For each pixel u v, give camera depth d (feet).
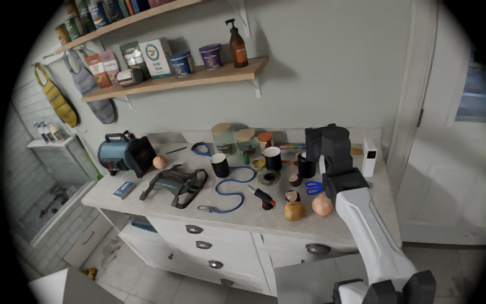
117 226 4.704
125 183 3.948
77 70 4.368
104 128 5.384
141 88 3.255
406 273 0.935
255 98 3.762
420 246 4.938
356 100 3.313
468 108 8.987
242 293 4.990
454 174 3.589
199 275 4.986
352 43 2.820
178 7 2.357
